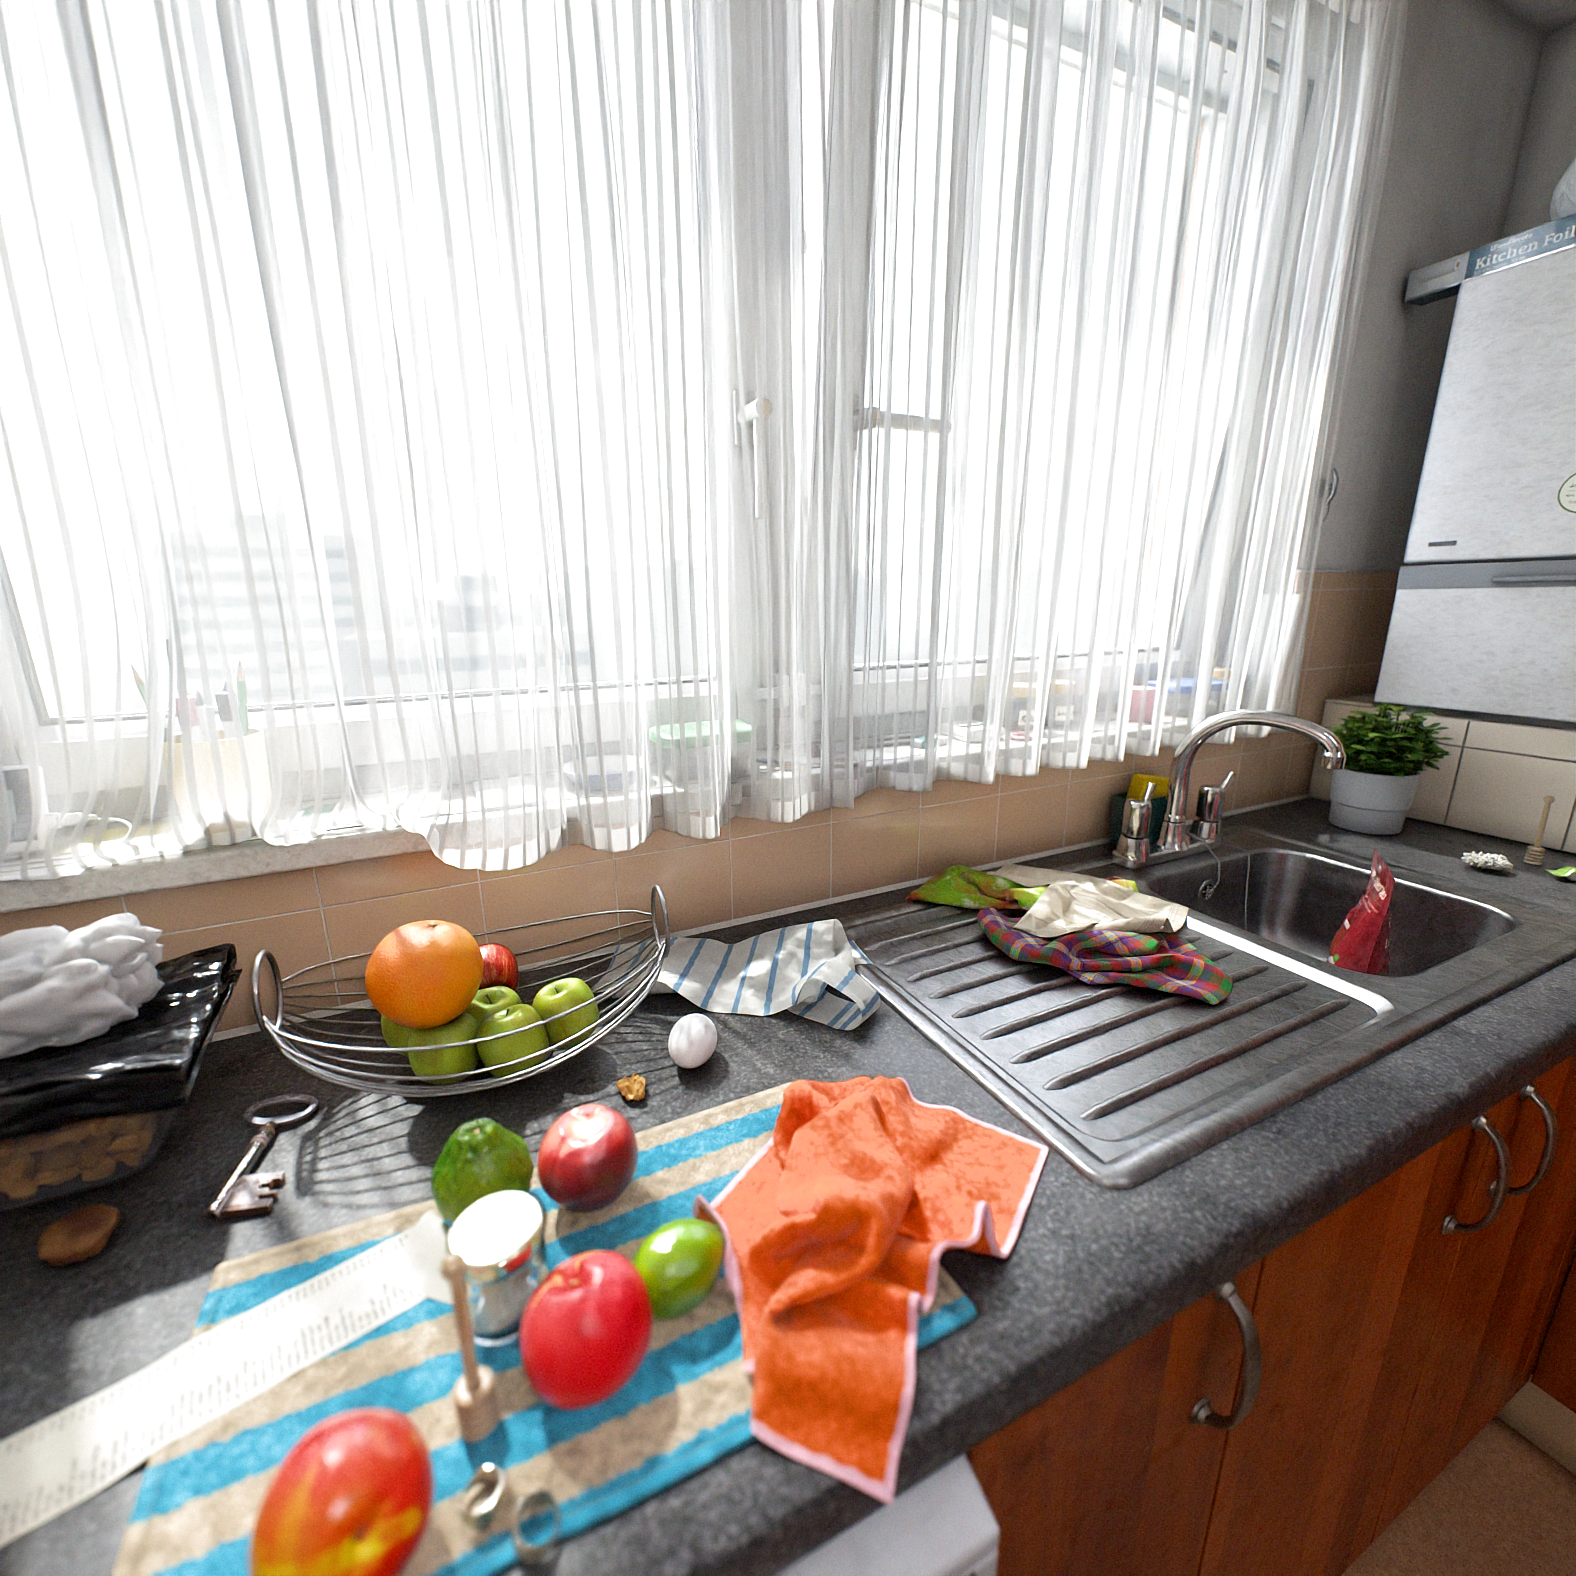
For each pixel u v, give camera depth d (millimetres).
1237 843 1213
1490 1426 1154
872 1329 412
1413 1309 754
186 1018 555
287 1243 476
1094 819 1214
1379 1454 822
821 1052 675
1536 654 1144
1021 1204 497
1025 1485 476
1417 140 1191
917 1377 393
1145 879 1067
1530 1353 1042
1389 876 906
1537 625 1139
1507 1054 657
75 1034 523
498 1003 657
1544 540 1120
